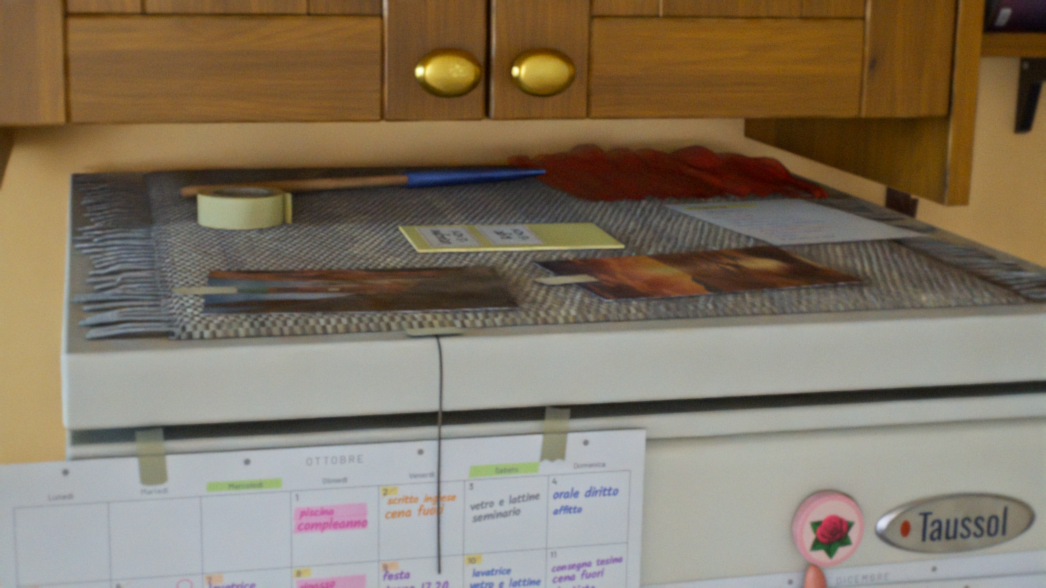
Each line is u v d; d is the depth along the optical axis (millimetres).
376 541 789
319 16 992
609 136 1427
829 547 845
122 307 830
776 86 1069
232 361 759
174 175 1215
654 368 810
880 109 1089
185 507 764
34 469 743
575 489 809
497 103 1027
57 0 952
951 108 1103
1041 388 878
